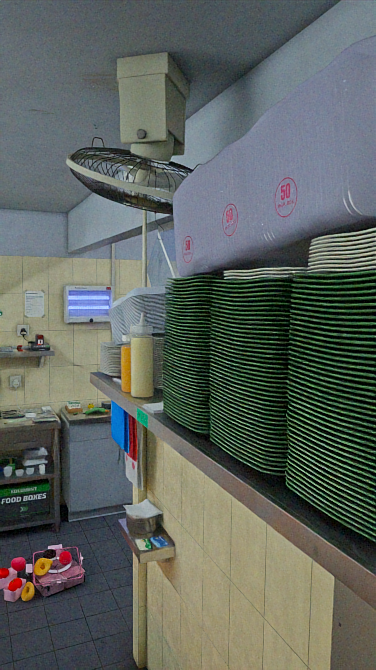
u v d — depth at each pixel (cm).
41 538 362.5
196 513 179.3
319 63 110.5
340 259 67.8
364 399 60.7
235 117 145.9
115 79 144.4
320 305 70.0
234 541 153.1
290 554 125.7
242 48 125.0
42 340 389.1
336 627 109.8
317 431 69.3
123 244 421.7
